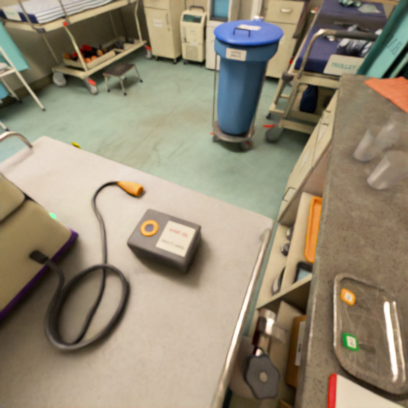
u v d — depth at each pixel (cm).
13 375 26.4
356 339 34.2
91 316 30.2
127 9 326.8
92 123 221.5
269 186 165.8
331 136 71.9
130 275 33.7
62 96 256.9
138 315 30.2
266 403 57.4
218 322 29.6
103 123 221.3
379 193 53.5
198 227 33.4
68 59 258.1
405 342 33.0
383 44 96.7
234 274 33.7
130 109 237.9
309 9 239.9
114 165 49.4
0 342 28.5
